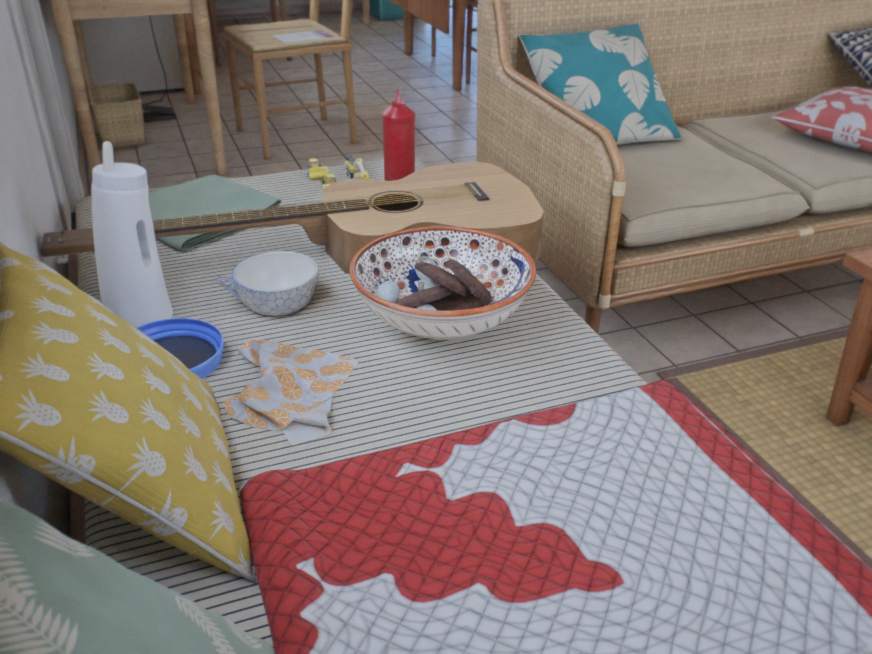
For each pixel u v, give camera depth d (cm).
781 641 94.6
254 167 340.4
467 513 111.3
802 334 234.4
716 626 96.3
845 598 99.4
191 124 386.0
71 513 131.5
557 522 110.0
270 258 163.3
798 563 104.1
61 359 92.9
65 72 359.7
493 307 135.8
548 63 241.4
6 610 61.0
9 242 126.4
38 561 66.7
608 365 142.8
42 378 88.8
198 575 103.2
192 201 196.5
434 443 123.6
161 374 106.0
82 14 288.3
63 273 194.0
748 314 243.6
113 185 137.2
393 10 576.8
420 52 503.4
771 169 236.6
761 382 213.5
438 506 112.4
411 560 104.3
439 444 123.4
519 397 134.8
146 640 66.8
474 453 121.4
